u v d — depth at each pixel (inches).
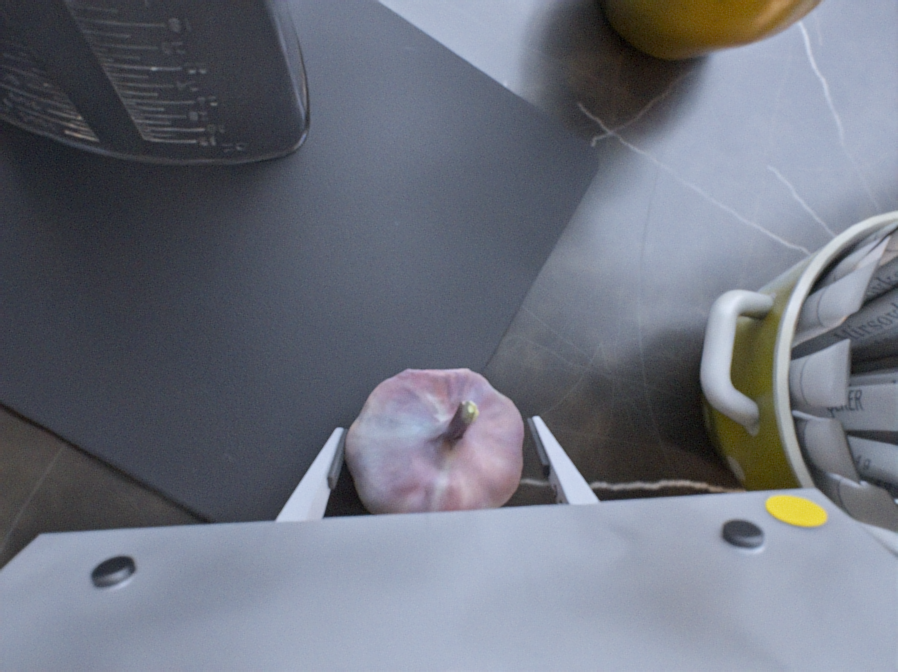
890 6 11.29
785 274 7.41
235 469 7.83
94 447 7.54
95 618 3.14
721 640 2.79
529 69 9.61
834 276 6.54
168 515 7.70
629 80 9.95
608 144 9.71
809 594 3.04
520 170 9.21
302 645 2.89
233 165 8.36
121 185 8.03
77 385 7.60
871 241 6.59
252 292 8.18
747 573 3.22
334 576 3.37
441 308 8.67
